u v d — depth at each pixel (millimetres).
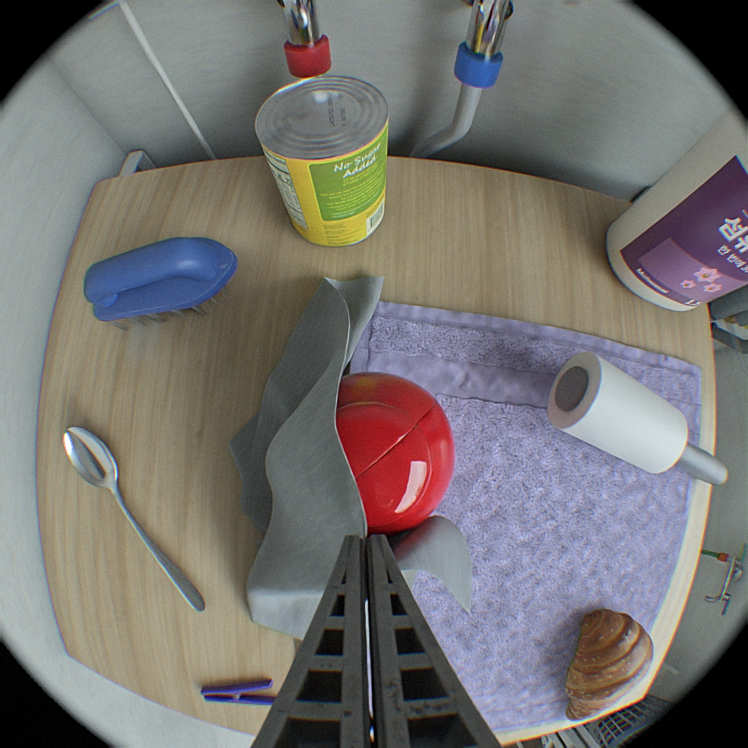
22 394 228
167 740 318
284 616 211
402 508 119
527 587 218
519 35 173
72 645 210
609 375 178
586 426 183
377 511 118
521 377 241
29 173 187
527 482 230
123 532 232
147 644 216
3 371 203
